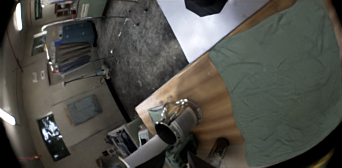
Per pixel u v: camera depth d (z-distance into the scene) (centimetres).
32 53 139.3
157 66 171.7
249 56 20.9
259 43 18.6
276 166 19.6
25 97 89.7
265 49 18.1
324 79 7.4
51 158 91.7
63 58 116.4
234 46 22.5
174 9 48.5
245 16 31.6
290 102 16.0
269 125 20.5
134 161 33.5
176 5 47.1
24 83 94.8
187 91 34.3
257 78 20.8
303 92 13.1
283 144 15.6
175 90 37.2
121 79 264.0
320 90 8.7
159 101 44.1
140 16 164.3
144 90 212.0
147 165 8.2
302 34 10.6
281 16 13.1
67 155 139.6
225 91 26.9
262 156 19.6
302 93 13.3
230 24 36.3
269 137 20.1
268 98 20.0
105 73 269.7
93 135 213.8
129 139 100.1
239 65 22.9
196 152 36.1
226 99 27.2
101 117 252.7
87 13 196.4
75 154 152.7
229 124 28.3
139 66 200.4
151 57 174.3
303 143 10.2
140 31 173.7
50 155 95.3
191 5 42.1
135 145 100.5
